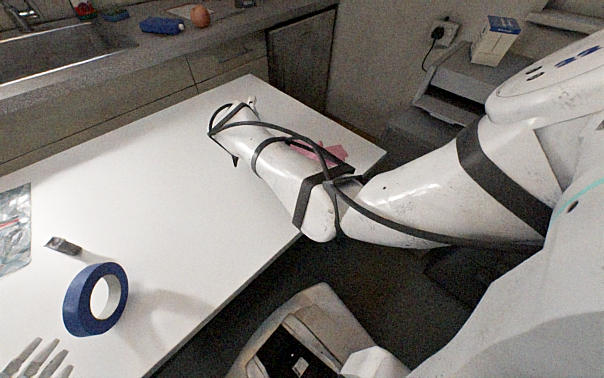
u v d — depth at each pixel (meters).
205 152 0.750
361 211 0.233
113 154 0.739
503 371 0.076
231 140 0.447
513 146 0.141
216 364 0.999
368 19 1.340
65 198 0.631
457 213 0.181
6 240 0.552
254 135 0.426
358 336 0.753
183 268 0.518
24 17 0.904
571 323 0.052
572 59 0.134
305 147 0.408
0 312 0.460
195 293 0.486
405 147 0.938
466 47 0.961
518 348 0.069
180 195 0.643
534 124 0.129
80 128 0.838
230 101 0.935
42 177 0.676
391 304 1.156
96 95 0.818
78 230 0.572
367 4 1.298
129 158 0.728
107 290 0.488
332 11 1.392
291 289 1.193
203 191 0.652
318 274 1.242
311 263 1.278
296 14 1.209
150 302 0.475
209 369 0.988
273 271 1.248
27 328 0.444
